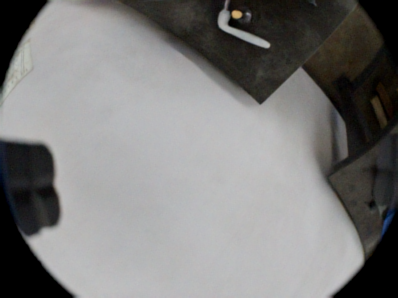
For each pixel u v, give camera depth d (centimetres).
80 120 30.4
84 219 22.9
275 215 39.4
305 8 26.1
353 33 67.2
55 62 32.2
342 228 49.7
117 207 26.8
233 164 41.3
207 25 41.8
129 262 22.6
